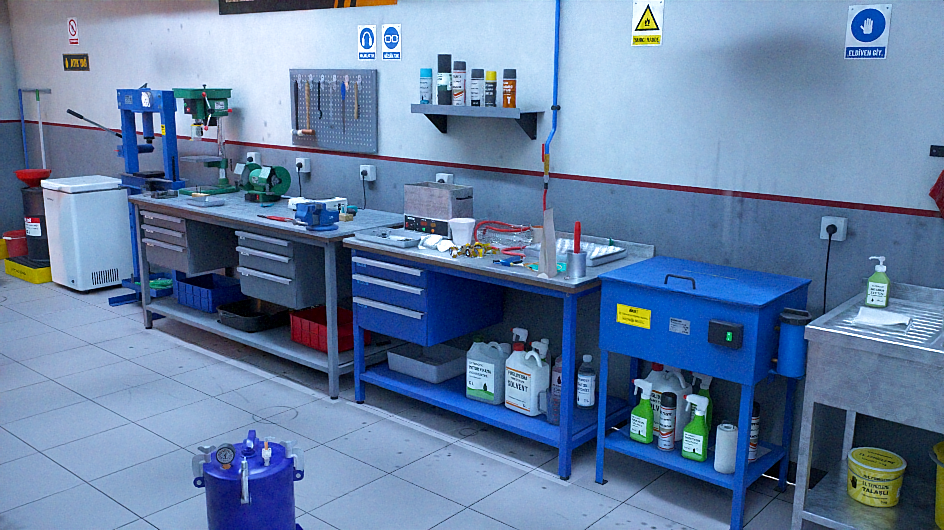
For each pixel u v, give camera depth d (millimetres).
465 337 4776
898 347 2714
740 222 3621
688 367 3263
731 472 3335
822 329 2862
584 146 4063
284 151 5557
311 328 4825
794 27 3347
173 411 4381
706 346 3200
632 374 4033
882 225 3256
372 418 4311
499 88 4335
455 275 3895
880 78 3177
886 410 2776
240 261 4899
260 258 4767
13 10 7785
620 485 3635
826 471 3557
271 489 2888
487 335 4666
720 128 3610
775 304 3160
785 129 3434
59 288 6794
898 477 3030
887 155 3205
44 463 3797
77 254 6504
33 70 7724
